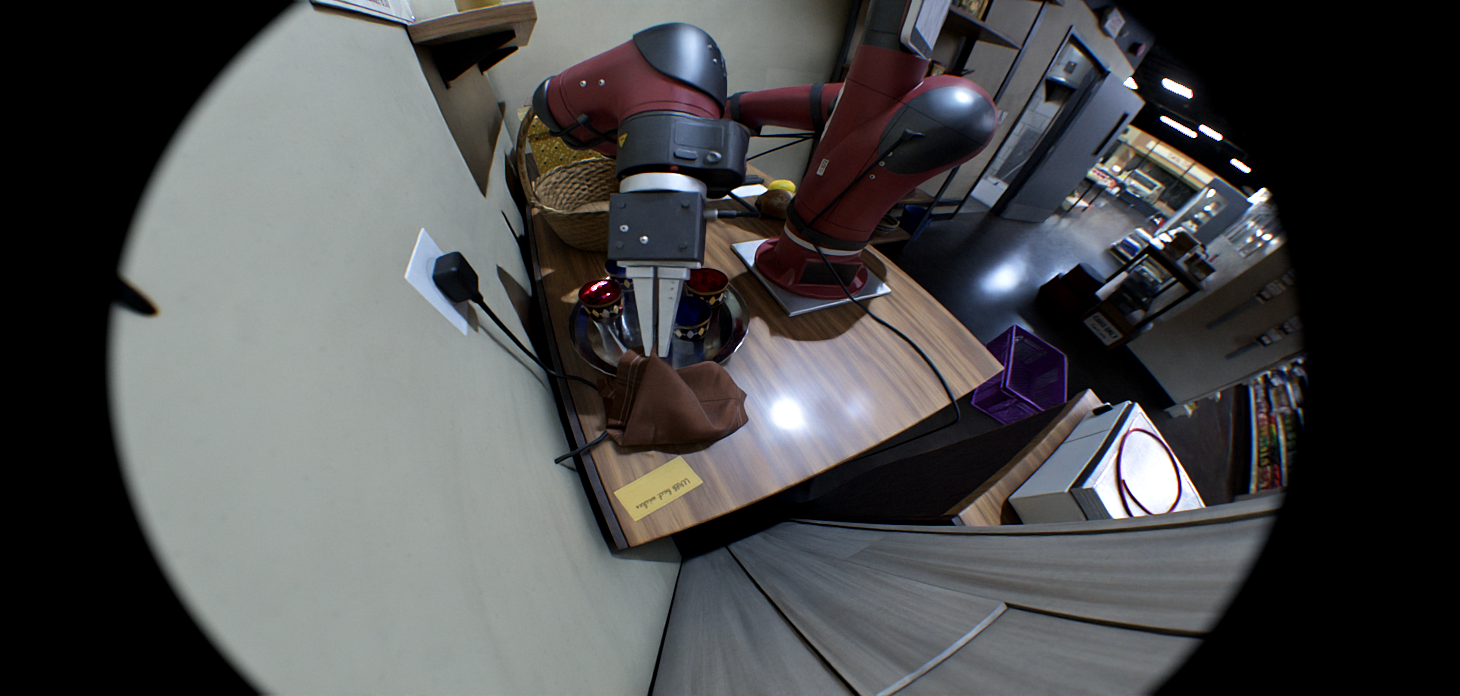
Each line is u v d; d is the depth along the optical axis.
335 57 0.078
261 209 0.059
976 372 0.439
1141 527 0.102
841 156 0.310
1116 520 0.124
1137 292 1.658
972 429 1.299
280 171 0.065
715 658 0.216
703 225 0.248
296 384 0.070
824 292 0.494
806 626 0.222
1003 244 2.409
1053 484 0.266
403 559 0.083
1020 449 0.399
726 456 0.359
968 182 2.098
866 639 0.165
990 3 0.640
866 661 0.139
